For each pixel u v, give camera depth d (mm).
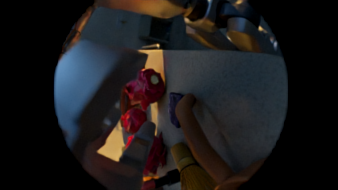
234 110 112
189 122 104
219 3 269
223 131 123
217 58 134
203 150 80
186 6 282
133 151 96
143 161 95
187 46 1615
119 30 1952
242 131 102
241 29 247
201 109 158
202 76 158
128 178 51
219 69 132
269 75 82
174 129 228
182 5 231
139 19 2041
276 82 76
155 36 2310
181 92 208
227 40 526
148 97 237
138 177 61
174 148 173
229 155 113
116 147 569
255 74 93
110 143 584
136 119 373
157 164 225
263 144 82
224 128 122
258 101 90
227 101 120
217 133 131
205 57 154
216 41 487
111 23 1842
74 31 256
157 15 293
